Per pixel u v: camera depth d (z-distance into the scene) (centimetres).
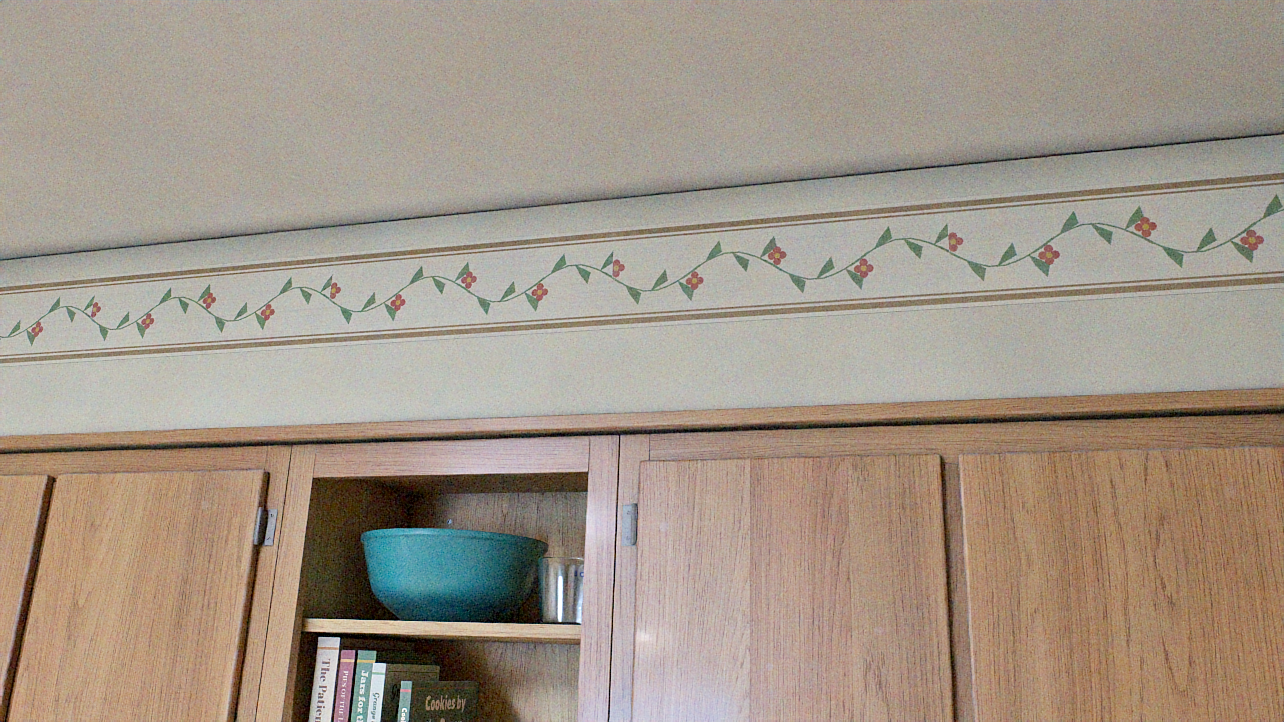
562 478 144.3
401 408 130.1
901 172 120.4
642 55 100.3
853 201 121.1
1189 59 97.6
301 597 130.0
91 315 149.4
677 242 125.9
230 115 114.0
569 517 153.8
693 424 117.8
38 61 104.8
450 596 130.6
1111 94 103.9
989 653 103.4
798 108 108.6
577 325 126.4
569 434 126.7
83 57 103.8
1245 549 99.7
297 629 128.9
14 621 138.4
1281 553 98.7
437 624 125.4
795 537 112.3
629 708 113.5
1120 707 98.7
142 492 138.7
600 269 127.8
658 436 121.9
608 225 129.5
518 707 147.5
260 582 131.3
